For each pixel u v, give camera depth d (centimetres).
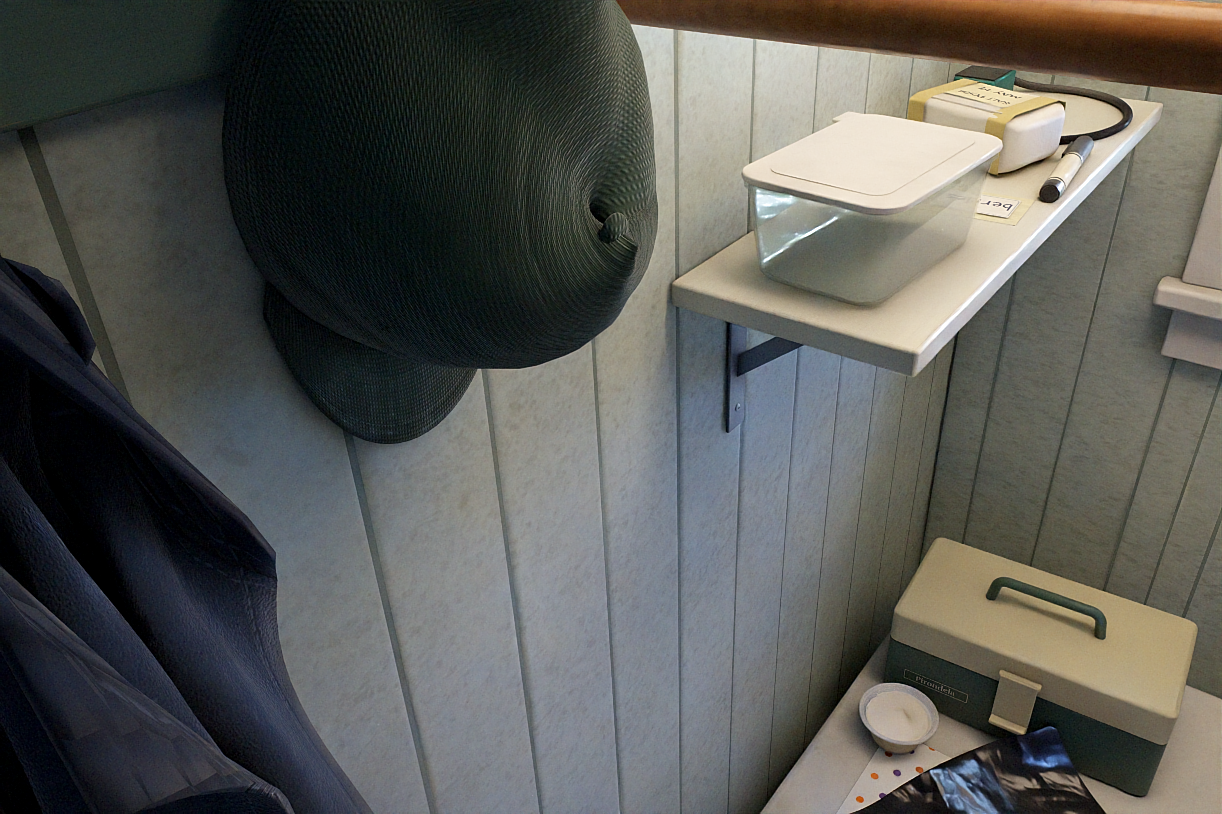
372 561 53.1
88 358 25.6
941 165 63.8
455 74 33.1
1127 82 39.0
